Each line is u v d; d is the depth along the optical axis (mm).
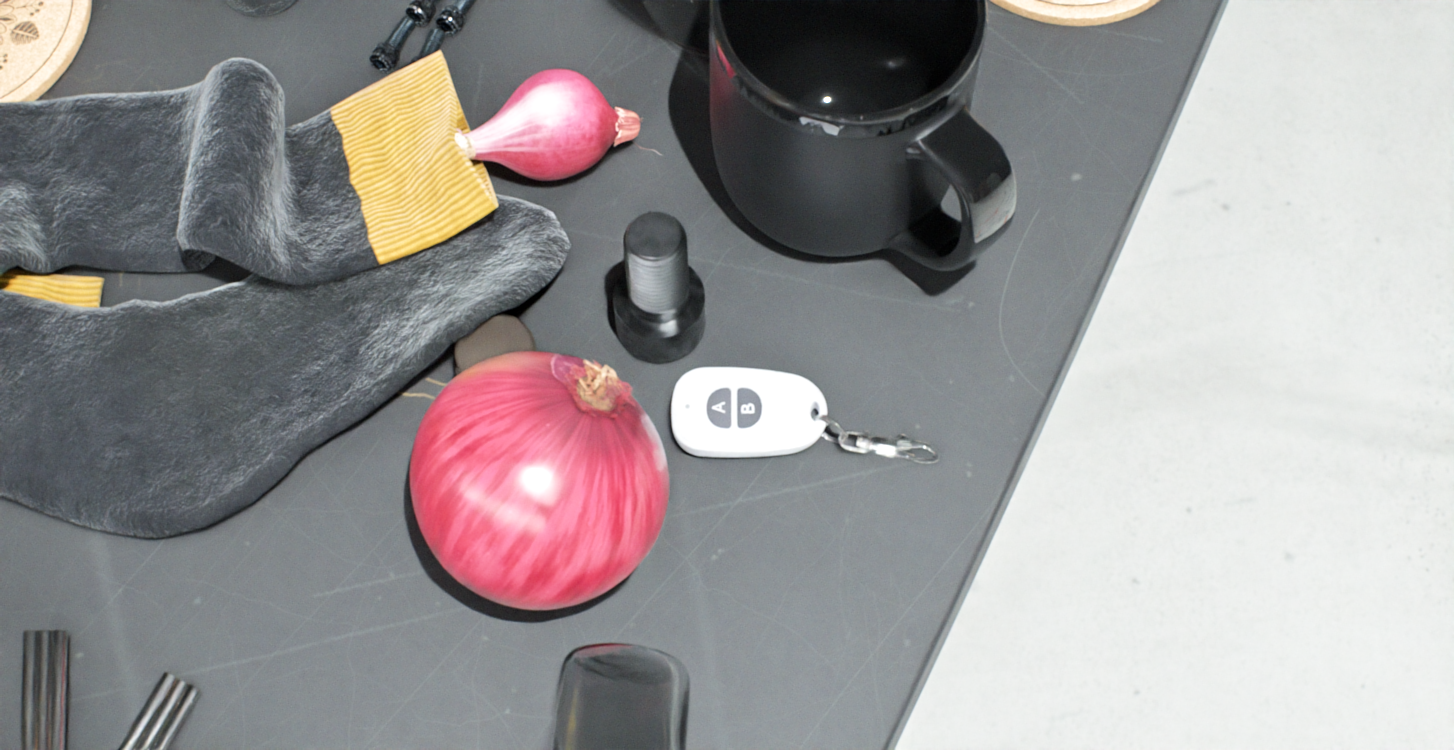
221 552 671
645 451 623
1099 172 731
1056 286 711
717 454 678
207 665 654
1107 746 1415
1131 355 1547
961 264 666
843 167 646
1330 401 1528
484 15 763
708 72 750
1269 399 1530
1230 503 1494
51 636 643
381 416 692
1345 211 1600
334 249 705
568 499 602
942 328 704
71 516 671
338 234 708
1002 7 762
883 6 703
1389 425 1519
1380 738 1413
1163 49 754
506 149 707
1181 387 1535
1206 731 1419
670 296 670
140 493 672
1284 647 1444
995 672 1441
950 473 681
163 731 639
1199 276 1576
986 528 673
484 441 604
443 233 704
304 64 754
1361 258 1582
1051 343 701
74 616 661
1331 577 1467
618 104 745
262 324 699
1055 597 1464
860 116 622
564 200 728
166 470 676
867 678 651
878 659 654
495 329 682
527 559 604
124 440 679
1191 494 1497
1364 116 1639
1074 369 1542
